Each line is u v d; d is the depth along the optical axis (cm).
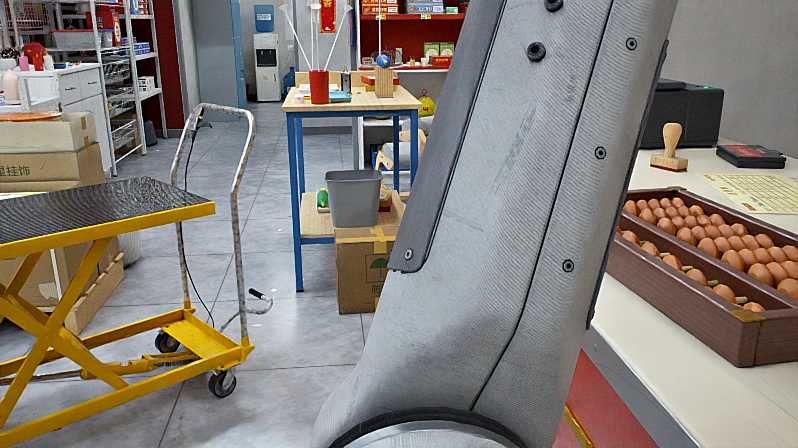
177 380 194.5
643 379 39.4
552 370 22.1
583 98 22.0
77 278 170.9
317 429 24.7
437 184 22.7
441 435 21.0
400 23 475.7
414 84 489.7
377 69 284.2
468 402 22.5
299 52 657.5
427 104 468.3
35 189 259.1
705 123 107.0
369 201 285.6
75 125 260.7
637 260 50.4
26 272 195.1
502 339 21.4
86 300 254.0
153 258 328.7
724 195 79.0
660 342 43.5
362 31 474.5
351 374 24.9
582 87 22.0
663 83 104.3
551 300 21.5
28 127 254.4
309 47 657.1
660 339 43.9
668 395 37.4
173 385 214.0
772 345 40.1
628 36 22.4
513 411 22.8
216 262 322.7
